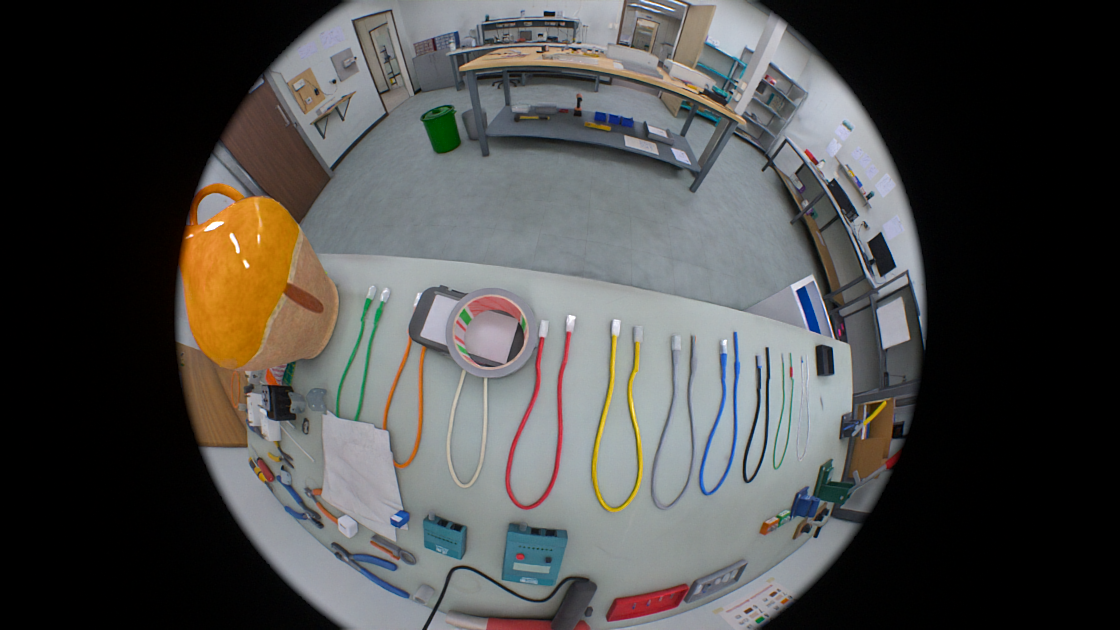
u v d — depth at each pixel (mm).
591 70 858
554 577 178
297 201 1292
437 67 2013
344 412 256
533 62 818
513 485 247
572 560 207
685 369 302
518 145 1701
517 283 334
